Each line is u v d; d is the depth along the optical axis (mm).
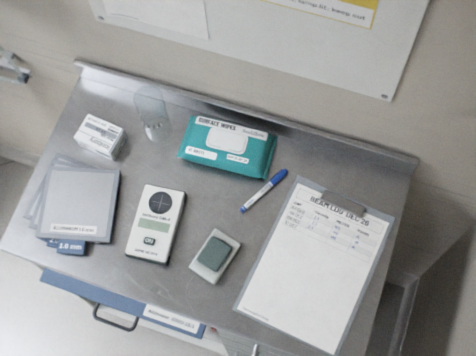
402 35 981
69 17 1298
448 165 1325
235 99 1385
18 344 2155
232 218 1351
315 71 1164
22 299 2214
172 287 1301
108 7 1194
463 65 1003
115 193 1360
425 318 1782
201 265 1294
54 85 1658
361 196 1358
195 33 1181
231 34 1146
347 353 1239
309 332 1253
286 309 1272
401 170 1367
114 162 1409
